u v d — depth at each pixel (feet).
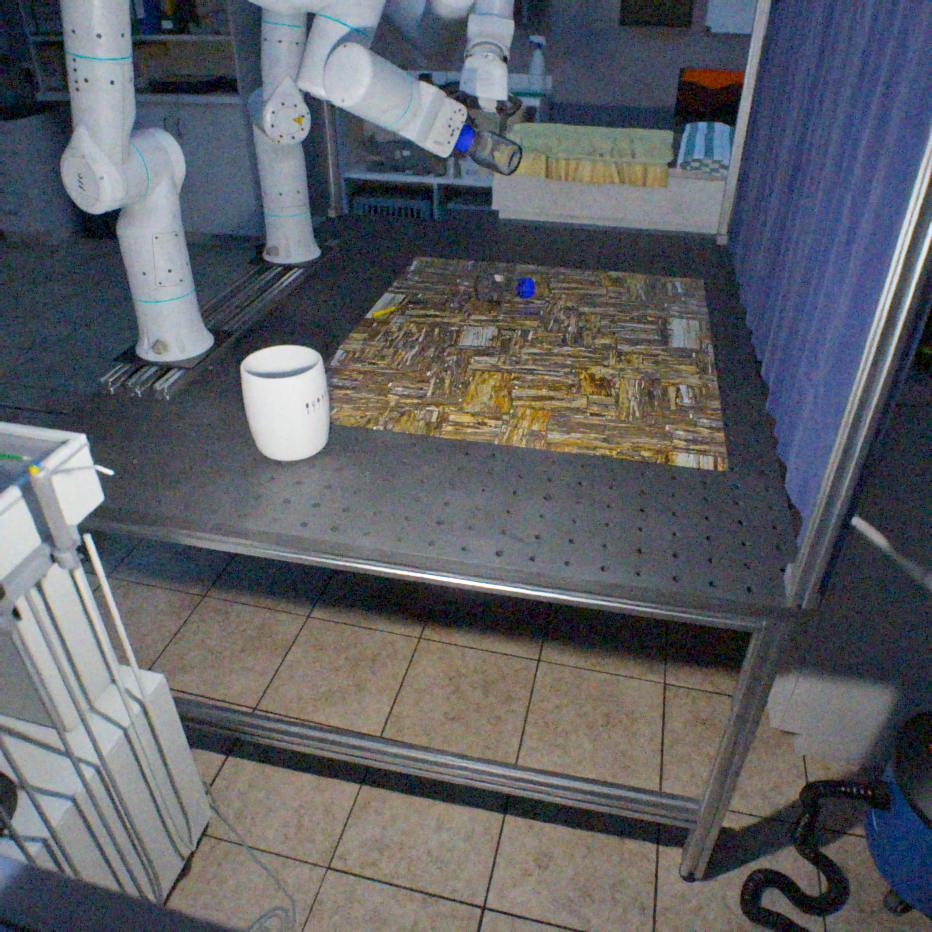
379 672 6.034
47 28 13.489
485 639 6.338
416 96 4.122
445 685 5.928
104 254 14.790
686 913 4.466
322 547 3.650
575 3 12.208
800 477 3.785
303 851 4.786
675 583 3.368
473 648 6.259
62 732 3.002
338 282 6.536
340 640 6.318
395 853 4.783
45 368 10.559
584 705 5.771
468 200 13.691
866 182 3.270
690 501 3.886
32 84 15.226
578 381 4.990
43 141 14.590
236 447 4.298
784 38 5.660
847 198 3.539
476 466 4.148
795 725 5.246
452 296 6.256
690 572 3.430
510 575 3.486
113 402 4.736
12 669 3.404
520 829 4.925
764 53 6.467
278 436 4.016
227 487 3.969
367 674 6.016
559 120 13.261
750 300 5.830
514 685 5.931
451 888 4.597
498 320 5.837
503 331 5.663
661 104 12.725
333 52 3.856
